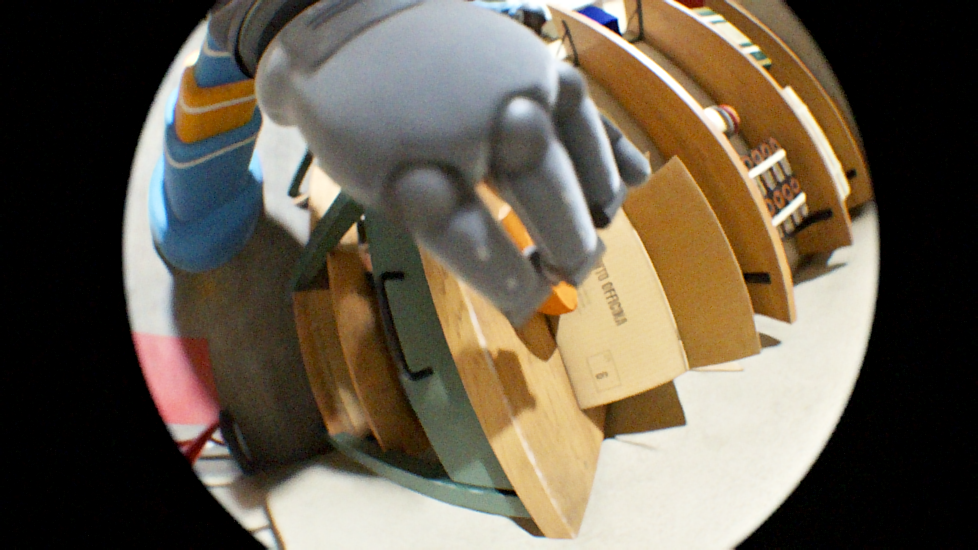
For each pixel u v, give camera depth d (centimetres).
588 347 25.2
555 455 14.7
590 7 40.0
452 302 16.7
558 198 5.1
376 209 27.9
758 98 22.2
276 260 59.1
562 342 26.9
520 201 5.1
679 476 12.3
